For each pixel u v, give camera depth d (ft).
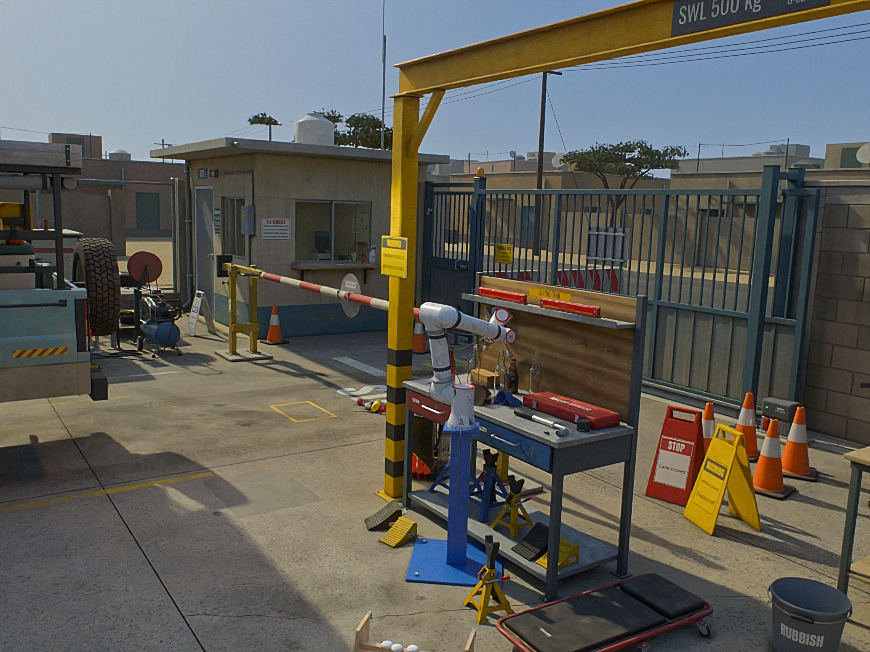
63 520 14.194
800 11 8.139
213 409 22.101
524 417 12.615
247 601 11.536
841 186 20.818
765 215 21.002
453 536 12.796
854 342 20.772
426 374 27.718
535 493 16.363
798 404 20.744
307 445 19.095
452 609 11.506
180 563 12.670
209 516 14.597
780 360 21.749
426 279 37.471
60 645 10.244
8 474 16.429
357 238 42.081
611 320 12.479
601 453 12.009
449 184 35.374
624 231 26.354
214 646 10.341
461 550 12.821
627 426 12.360
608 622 10.666
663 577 12.143
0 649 10.109
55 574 12.160
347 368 28.283
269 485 16.302
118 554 12.915
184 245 41.411
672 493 16.082
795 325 21.232
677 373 24.780
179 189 40.827
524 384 14.583
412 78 14.511
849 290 20.795
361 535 13.983
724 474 14.561
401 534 13.734
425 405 14.291
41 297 15.245
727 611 11.721
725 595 12.216
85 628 10.668
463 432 12.372
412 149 14.586
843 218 20.815
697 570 13.048
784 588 10.922
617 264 26.709
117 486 15.940
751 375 21.652
